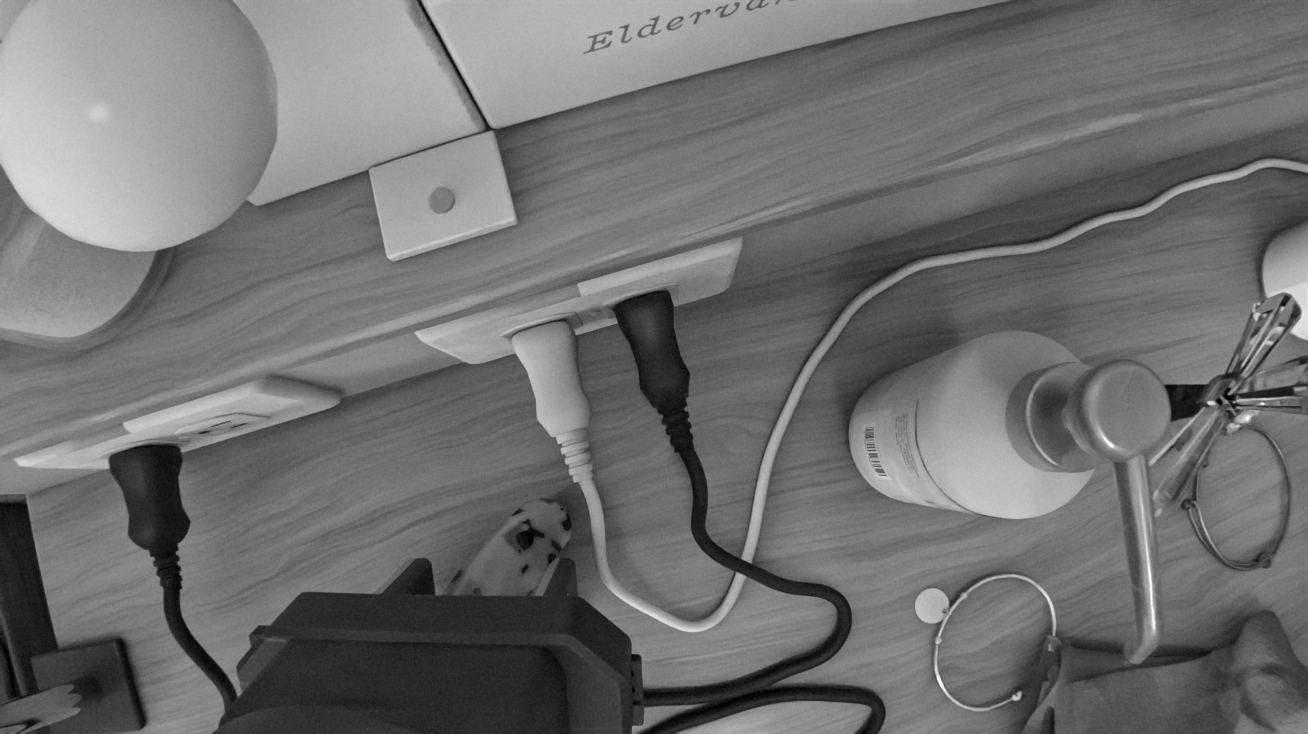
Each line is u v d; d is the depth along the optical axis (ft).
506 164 0.729
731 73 0.742
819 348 1.045
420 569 0.903
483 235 0.718
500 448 1.040
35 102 0.268
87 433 0.723
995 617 1.002
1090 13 0.754
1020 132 0.733
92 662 0.972
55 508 1.026
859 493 1.029
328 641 0.655
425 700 0.573
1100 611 1.001
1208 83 0.743
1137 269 1.075
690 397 1.050
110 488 1.031
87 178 0.286
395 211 0.704
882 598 1.008
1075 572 1.010
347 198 0.725
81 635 0.997
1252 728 0.849
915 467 0.760
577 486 1.033
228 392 0.785
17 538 1.197
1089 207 1.089
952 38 0.748
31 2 0.282
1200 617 0.997
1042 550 1.016
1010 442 0.636
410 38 0.541
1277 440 1.035
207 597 1.008
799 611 1.006
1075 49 0.748
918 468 0.752
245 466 1.037
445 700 0.574
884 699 0.987
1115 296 1.069
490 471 1.036
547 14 0.566
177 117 0.297
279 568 1.015
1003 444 0.641
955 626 1.001
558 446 1.041
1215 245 1.081
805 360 1.057
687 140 0.732
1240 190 1.095
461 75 0.638
